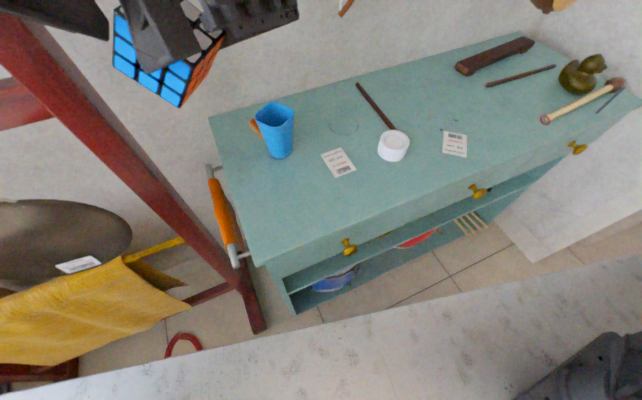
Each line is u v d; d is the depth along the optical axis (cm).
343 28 61.3
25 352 71.2
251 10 15.4
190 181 78.2
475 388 34.1
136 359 102.1
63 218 38.2
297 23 56.3
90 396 33.9
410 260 115.1
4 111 29.9
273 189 52.3
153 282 81.4
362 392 34.0
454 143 58.6
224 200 63.8
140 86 53.1
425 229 85.8
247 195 51.5
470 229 122.2
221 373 35.2
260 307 111.1
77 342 78.4
